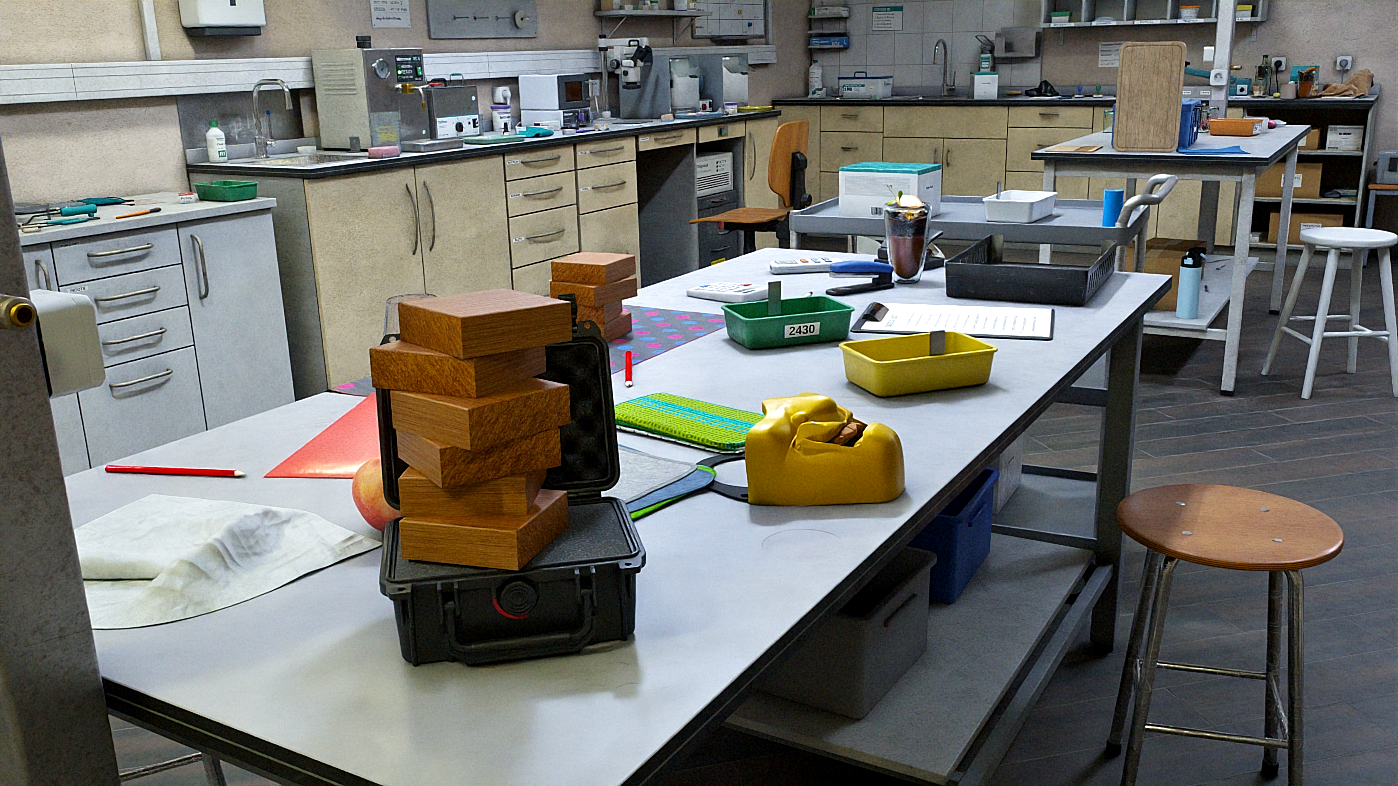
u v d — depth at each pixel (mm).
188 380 3726
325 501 1278
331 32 4726
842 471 1225
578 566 929
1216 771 2126
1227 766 2140
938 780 1751
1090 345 1841
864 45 8143
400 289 4376
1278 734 2233
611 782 776
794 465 1224
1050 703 2357
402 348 944
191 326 3717
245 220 3836
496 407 904
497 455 928
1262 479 3507
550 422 948
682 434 1428
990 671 2027
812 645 1898
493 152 4692
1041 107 7089
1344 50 6745
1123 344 2355
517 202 4885
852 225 2741
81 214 3525
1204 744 2208
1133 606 2748
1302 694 1817
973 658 2071
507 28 5587
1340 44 6748
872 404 1570
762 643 951
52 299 852
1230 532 1849
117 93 3924
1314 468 3584
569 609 944
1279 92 6943
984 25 7706
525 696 882
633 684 895
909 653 2030
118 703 924
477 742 825
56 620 867
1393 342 4227
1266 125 4964
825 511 1216
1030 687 2008
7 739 856
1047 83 7324
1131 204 2475
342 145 4598
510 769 793
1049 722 2291
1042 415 4152
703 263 6323
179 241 3641
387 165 4220
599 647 951
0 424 815
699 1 7007
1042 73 7606
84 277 3392
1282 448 3763
